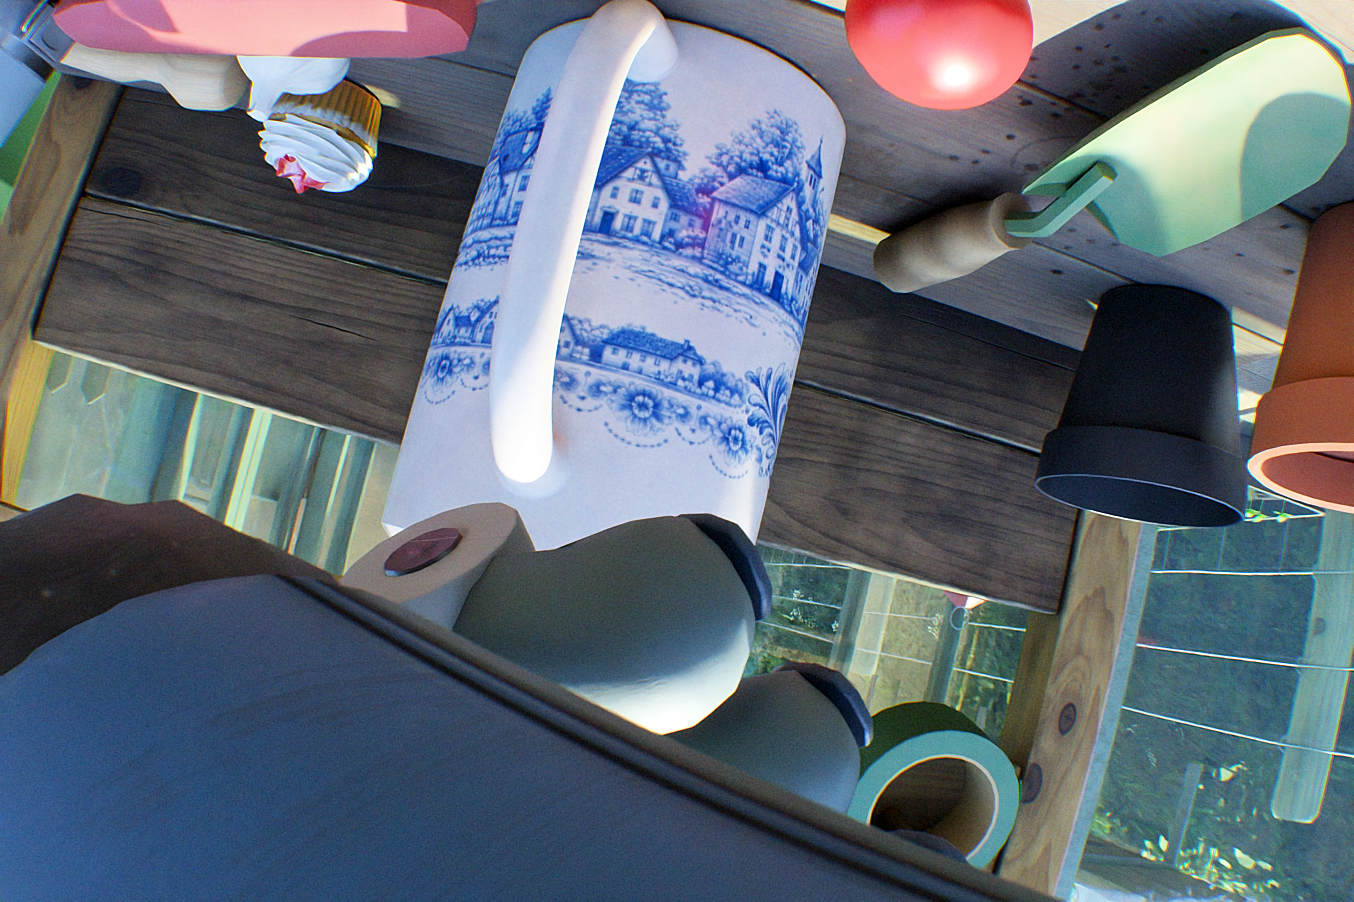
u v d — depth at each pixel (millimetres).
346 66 428
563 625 101
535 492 345
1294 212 379
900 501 614
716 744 116
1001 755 537
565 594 102
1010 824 543
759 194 378
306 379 564
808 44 373
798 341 411
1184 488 452
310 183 516
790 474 605
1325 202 358
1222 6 270
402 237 582
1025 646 657
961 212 454
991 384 634
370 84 498
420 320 578
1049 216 398
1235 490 461
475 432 358
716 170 370
